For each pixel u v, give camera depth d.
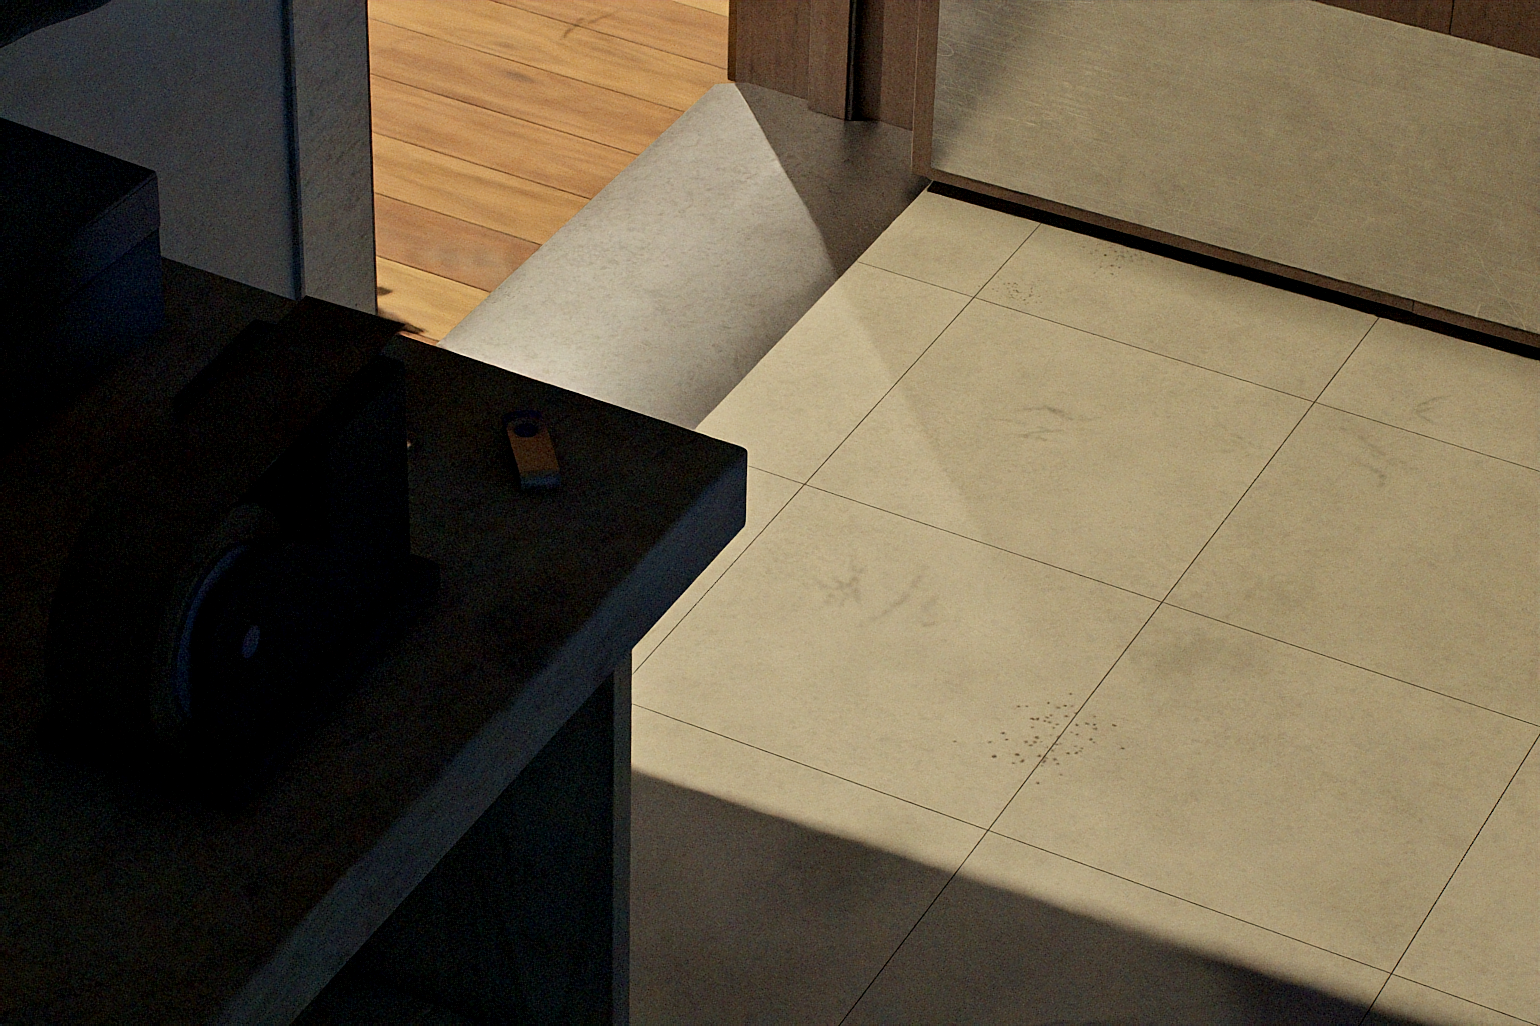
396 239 3.715
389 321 1.863
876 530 3.402
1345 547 3.400
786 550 3.378
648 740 3.189
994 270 3.702
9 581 1.909
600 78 3.937
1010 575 3.360
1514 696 3.257
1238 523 3.422
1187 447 3.502
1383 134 3.556
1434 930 3.045
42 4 2.370
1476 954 3.026
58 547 1.930
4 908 1.739
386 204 3.759
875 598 3.332
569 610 1.903
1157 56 3.612
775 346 3.601
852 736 3.199
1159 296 3.676
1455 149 3.534
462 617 1.898
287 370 1.832
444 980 2.278
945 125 3.744
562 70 3.946
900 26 3.804
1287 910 3.058
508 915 2.227
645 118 3.884
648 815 3.121
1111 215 3.718
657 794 3.140
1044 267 3.707
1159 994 2.985
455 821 1.837
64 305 1.990
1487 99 3.496
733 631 3.295
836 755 3.181
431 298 3.645
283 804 1.794
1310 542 3.404
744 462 2.005
